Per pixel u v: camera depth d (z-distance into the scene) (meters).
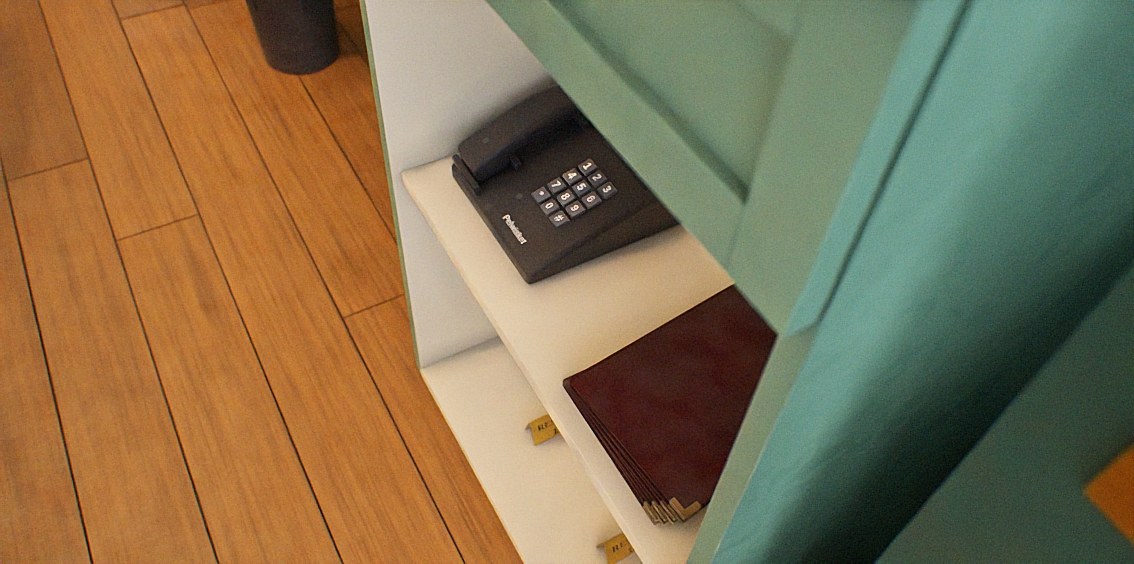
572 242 0.864
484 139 0.917
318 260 1.525
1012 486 0.336
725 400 0.740
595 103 0.412
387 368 1.385
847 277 0.325
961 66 0.255
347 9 2.035
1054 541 0.326
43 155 1.663
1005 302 0.466
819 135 0.278
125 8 1.992
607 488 0.729
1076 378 0.292
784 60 0.292
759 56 0.303
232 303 1.454
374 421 1.321
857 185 0.279
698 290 0.877
